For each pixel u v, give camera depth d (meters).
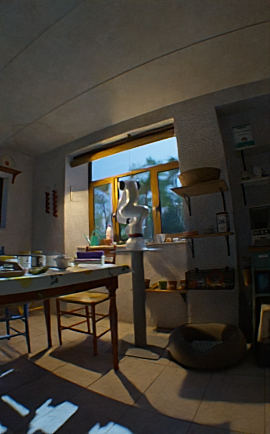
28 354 1.517
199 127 2.005
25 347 1.644
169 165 2.641
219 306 1.703
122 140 2.605
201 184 1.597
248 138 1.842
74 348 1.695
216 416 0.784
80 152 2.913
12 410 0.838
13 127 2.417
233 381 1.046
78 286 1.162
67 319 2.523
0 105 1.970
